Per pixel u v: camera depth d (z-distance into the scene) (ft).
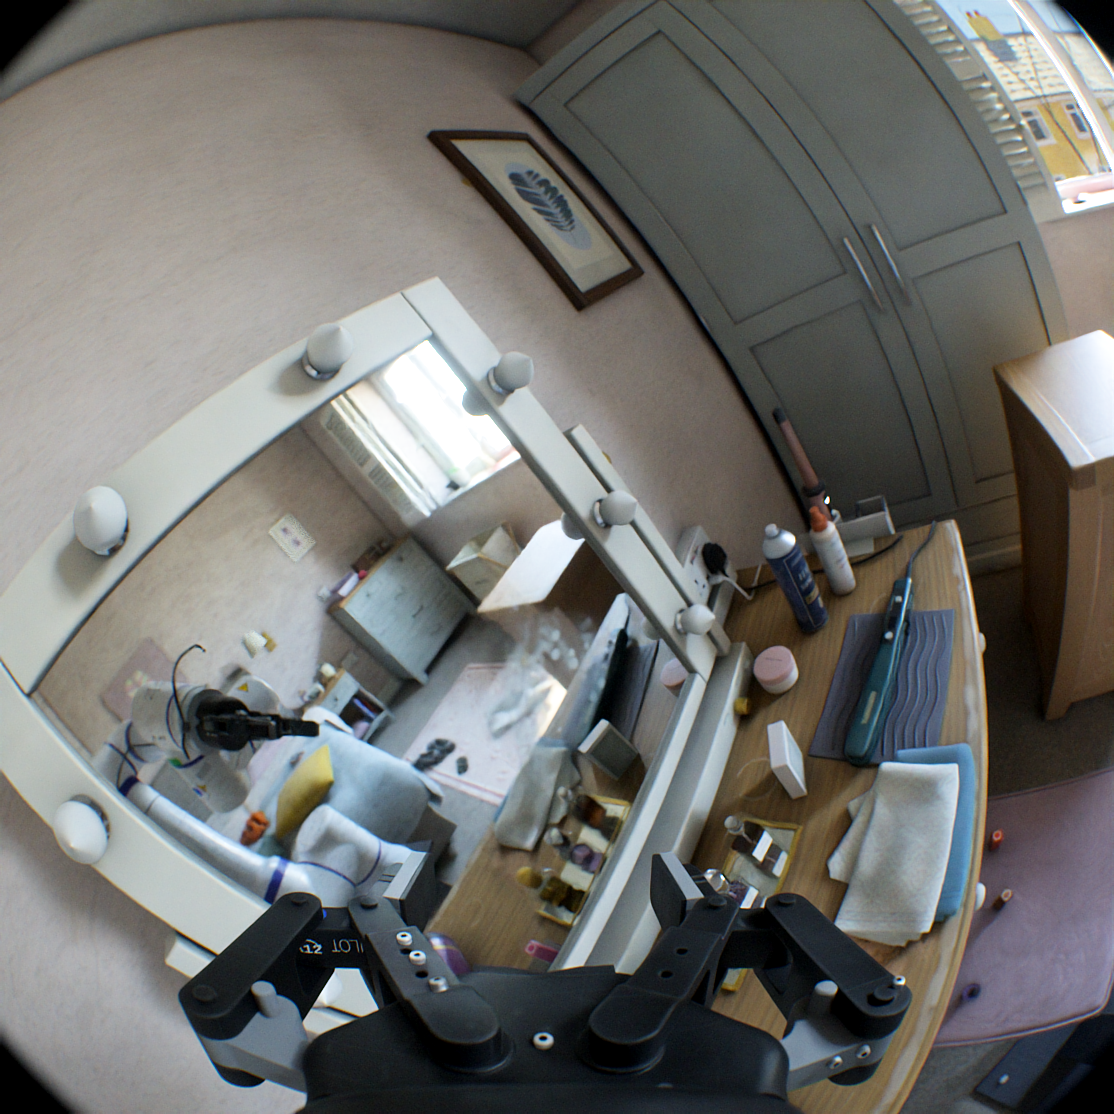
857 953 0.192
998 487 3.045
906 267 2.428
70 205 0.621
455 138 2.070
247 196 1.213
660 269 3.573
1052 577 1.976
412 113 1.928
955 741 1.195
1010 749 2.362
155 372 0.987
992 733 2.603
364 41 1.721
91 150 0.600
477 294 1.995
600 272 2.759
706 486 3.088
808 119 1.993
